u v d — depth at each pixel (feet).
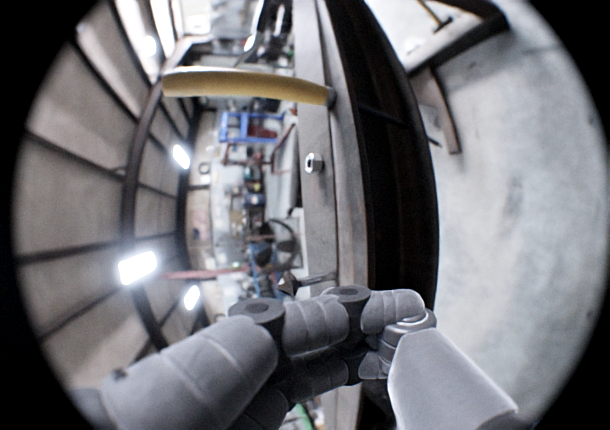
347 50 0.812
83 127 2.753
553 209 0.754
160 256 13.347
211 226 20.551
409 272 0.822
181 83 0.309
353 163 0.495
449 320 2.185
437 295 2.515
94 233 4.628
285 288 0.524
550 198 0.787
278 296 11.696
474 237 1.924
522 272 1.144
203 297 19.913
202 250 20.420
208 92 0.378
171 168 15.780
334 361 0.189
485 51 0.992
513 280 1.257
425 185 0.712
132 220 7.358
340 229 0.592
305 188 0.871
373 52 0.814
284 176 12.172
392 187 0.868
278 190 14.254
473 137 1.743
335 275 0.617
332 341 0.177
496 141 1.411
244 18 8.092
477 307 1.737
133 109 6.519
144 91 6.965
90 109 2.806
